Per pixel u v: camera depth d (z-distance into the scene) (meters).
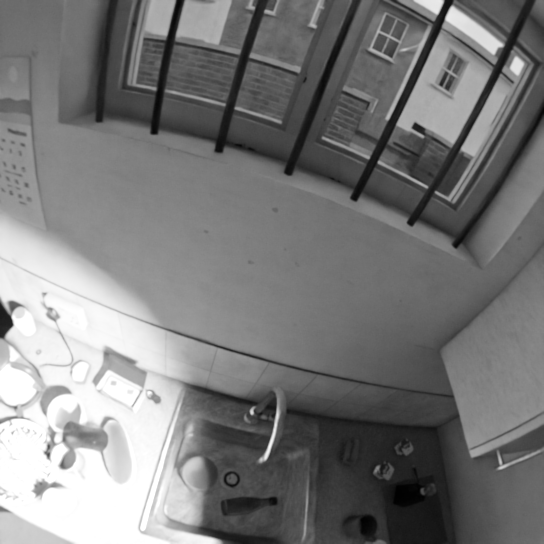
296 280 0.526
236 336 0.664
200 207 0.448
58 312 0.667
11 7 0.211
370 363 0.687
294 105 0.429
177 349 0.732
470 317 0.543
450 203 0.514
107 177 0.423
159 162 0.401
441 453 0.900
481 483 0.651
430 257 0.456
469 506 0.638
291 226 0.453
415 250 0.452
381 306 0.547
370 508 0.678
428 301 0.525
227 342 0.686
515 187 0.401
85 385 0.719
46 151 0.391
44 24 0.241
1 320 1.389
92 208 0.468
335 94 0.419
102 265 0.565
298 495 0.723
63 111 0.355
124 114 0.455
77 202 0.461
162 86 0.358
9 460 0.418
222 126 0.397
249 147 0.488
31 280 0.642
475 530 0.553
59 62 0.287
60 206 0.471
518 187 0.393
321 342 0.644
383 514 0.665
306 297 0.552
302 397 0.837
